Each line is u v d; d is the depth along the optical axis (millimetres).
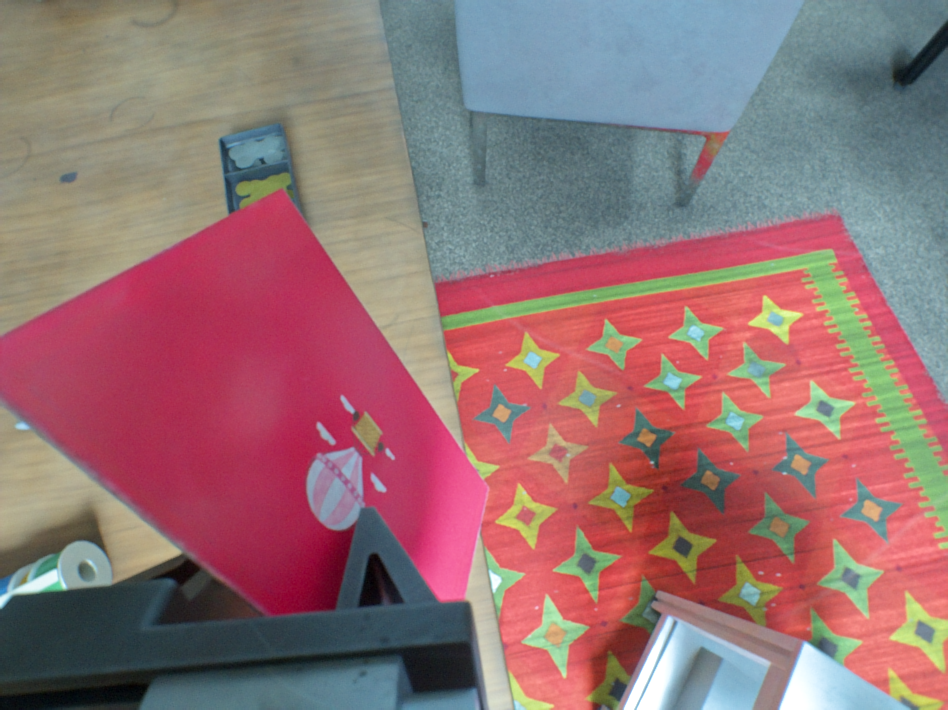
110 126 681
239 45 731
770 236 1437
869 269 1393
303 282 151
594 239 1456
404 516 161
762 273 1395
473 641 77
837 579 1109
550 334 1347
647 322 1351
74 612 85
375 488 153
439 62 1736
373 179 634
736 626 720
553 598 1115
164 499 96
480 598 456
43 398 83
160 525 94
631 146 1576
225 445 111
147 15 761
